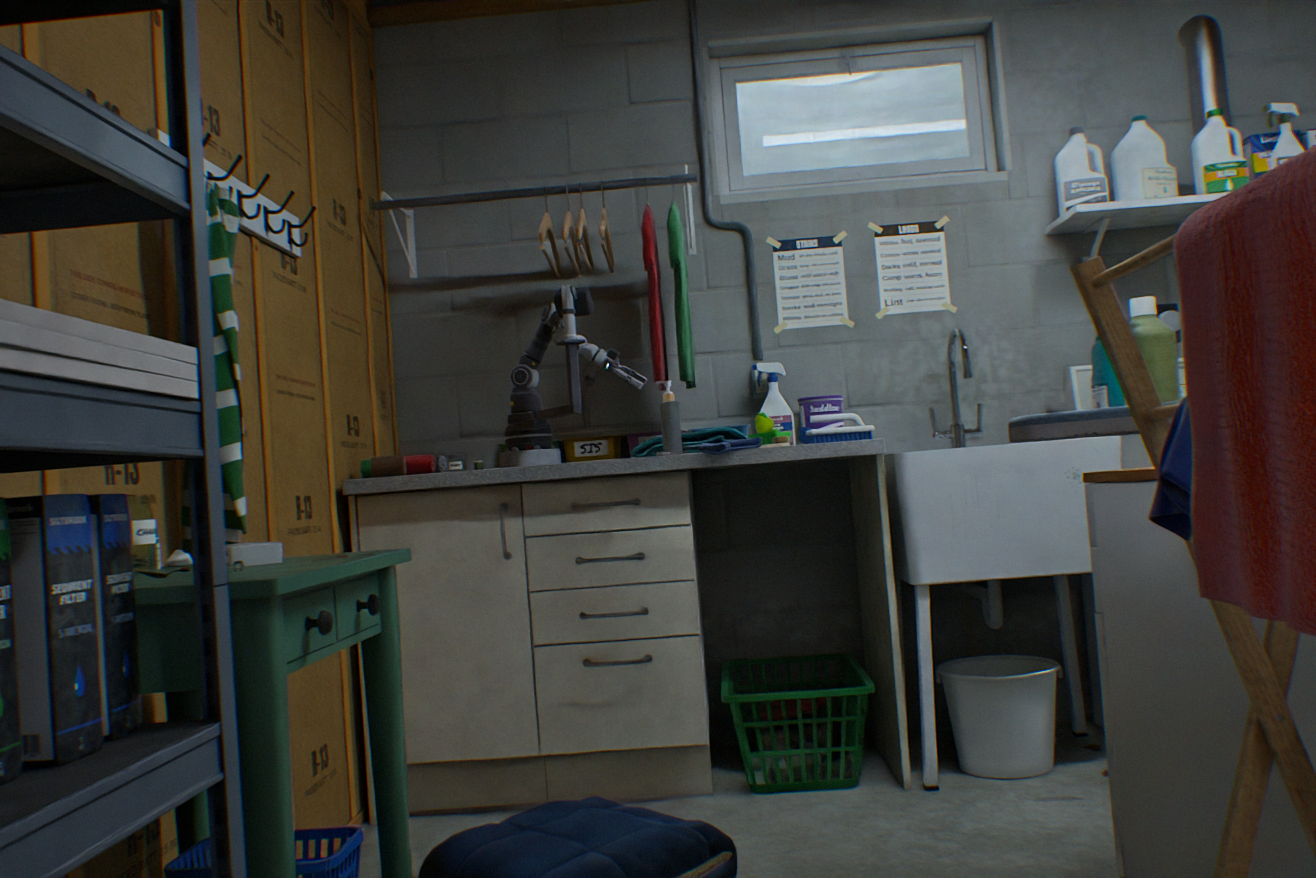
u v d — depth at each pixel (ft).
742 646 11.202
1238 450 2.792
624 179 11.448
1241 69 11.234
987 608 10.194
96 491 5.745
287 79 9.017
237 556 5.467
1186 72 11.256
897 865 7.477
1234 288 2.769
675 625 9.327
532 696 9.352
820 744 10.298
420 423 11.430
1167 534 6.523
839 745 10.813
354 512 9.479
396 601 6.118
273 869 4.321
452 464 11.157
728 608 11.222
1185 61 11.261
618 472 9.269
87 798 3.143
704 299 11.363
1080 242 11.230
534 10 11.519
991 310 11.238
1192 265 2.994
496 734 9.351
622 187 10.445
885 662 9.697
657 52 11.490
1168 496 3.405
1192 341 3.041
